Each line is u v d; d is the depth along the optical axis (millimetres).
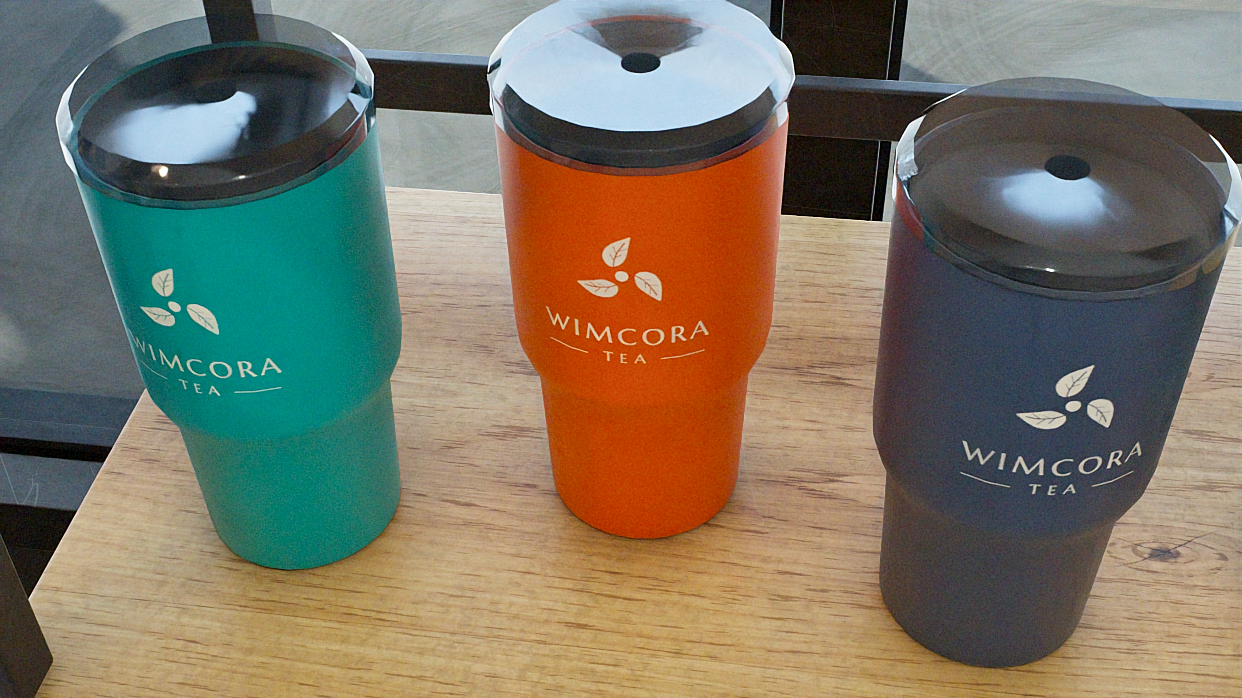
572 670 500
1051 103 614
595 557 536
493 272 658
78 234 1989
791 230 676
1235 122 607
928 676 495
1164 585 521
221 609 522
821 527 544
